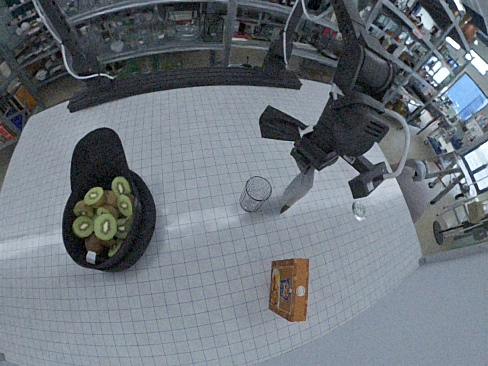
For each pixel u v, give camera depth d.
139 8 1.729
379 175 0.203
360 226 0.513
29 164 0.454
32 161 0.460
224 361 0.344
